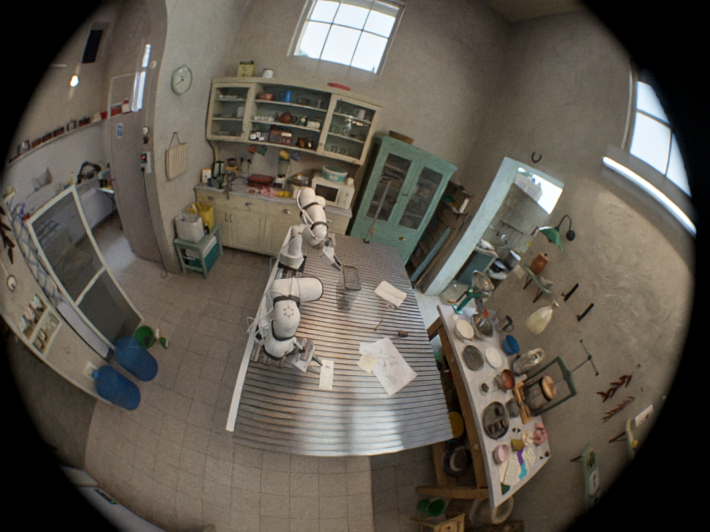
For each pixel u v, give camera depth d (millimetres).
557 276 945
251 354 810
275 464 859
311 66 1520
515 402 762
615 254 442
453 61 1374
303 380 785
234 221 2137
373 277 1503
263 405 641
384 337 1095
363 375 878
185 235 1617
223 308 1769
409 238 2489
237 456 813
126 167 1058
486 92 1559
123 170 1064
